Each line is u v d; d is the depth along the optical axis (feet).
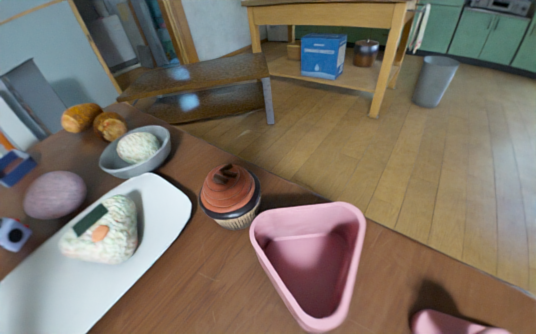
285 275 0.536
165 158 0.901
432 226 2.979
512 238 2.603
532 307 0.378
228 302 0.512
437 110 5.251
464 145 4.164
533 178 3.275
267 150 4.782
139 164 0.786
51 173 0.714
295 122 5.518
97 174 0.968
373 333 0.427
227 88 6.464
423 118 5.046
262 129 5.447
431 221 3.057
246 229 0.666
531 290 2.048
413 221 3.087
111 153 0.916
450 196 3.311
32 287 0.534
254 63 5.150
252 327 0.466
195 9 8.558
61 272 0.573
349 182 3.820
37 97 3.322
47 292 0.524
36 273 0.567
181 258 0.614
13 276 0.539
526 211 2.851
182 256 0.618
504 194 3.158
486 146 4.059
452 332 0.376
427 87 5.037
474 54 7.073
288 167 4.295
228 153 0.971
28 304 0.493
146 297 0.535
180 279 0.567
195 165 0.930
